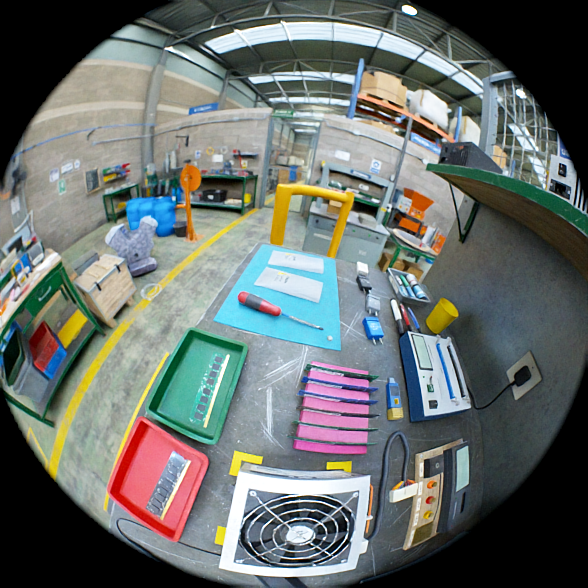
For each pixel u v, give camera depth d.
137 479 0.066
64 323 0.644
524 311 0.144
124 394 0.679
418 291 0.503
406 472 0.124
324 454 0.174
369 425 0.212
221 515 0.071
